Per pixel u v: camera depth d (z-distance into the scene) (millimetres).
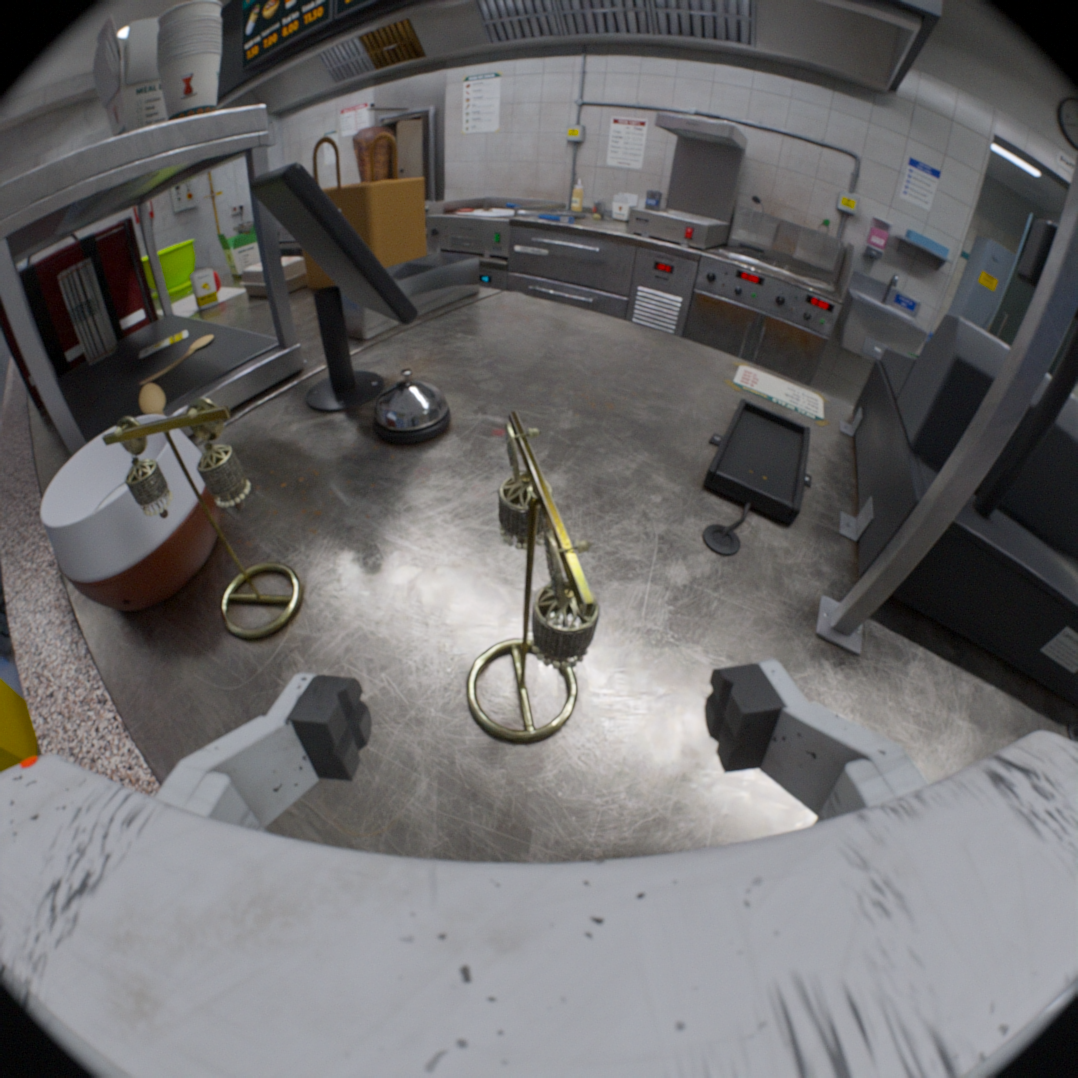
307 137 2541
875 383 488
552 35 1355
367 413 475
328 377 529
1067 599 208
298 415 470
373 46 1586
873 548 332
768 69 1154
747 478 420
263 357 497
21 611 241
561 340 647
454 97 1938
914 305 1540
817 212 1556
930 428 304
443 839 202
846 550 374
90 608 263
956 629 301
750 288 1484
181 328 613
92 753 186
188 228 2443
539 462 426
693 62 1296
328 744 75
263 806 66
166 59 162
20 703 761
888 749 56
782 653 295
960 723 245
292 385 526
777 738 73
